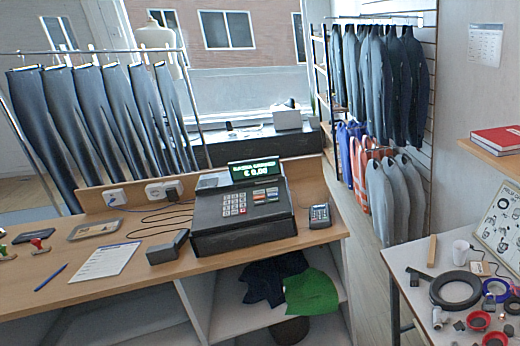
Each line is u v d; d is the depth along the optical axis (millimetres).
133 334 1295
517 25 1356
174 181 1498
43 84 1926
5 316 899
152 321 1353
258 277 1583
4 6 3079
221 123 4490
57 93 2038
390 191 2230
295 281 1625
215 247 1176
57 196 3252
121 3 3541
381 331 1981
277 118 4395
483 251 1514
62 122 2037
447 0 1805
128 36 3682
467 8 1650
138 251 1186
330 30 4691
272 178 1402
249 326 1388
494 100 1588
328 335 1826
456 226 2182
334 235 1350
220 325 1383
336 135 3579
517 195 1492
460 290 1287
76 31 3410
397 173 2313
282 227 1275
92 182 2284
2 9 3081
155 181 1474
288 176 1779
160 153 2464
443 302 1180
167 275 1085
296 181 1788
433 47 2001
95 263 1104
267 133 4357
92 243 1213
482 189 1821
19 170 3622
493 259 1470
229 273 1680
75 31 3407
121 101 2276
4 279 1017
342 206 3340
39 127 2035
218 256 1188
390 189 2234
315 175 1853
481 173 1803
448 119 2032
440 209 2363
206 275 1482
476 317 1151
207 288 1456
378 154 2818
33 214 2919
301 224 1409
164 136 2615
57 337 1272
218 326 1377
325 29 3147
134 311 1396
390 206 2226
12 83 1865
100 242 1222
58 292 983
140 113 2209
